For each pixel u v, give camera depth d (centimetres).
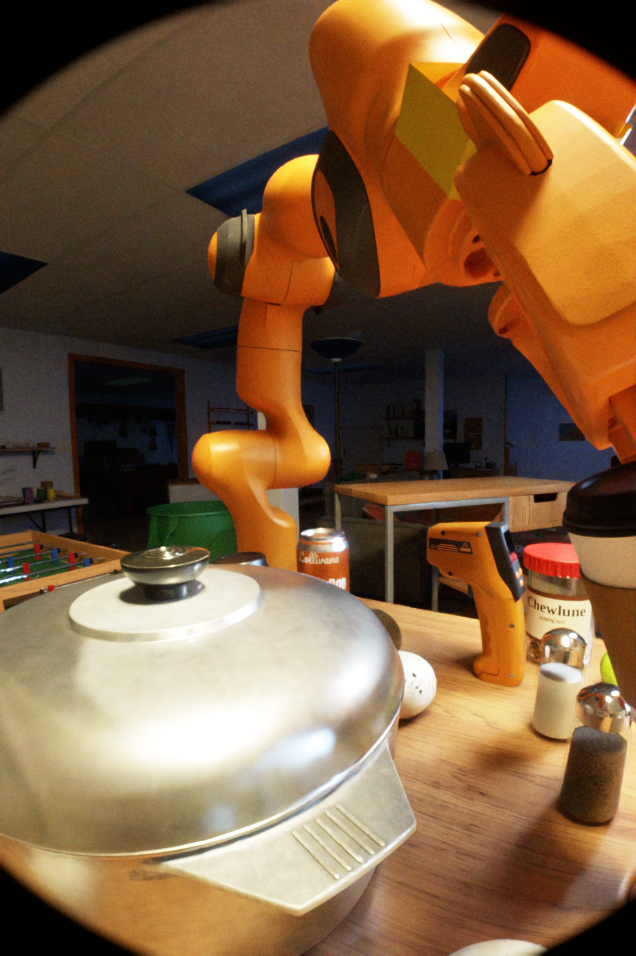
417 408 772.6
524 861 21.7
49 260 241.3
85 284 286.0
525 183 9.1
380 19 16.9
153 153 153.8
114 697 15.0
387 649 22.4
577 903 18.3
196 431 572.9
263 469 74.1
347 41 18.0
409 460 746.1
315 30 20.3
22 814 11.8
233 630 20.2
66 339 419.5
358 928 18.4
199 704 15.2
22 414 388.0
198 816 12.7
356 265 27.2
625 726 22.7
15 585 125.0
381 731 18.0
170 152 154.3
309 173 41.2
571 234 8.4
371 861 12.4
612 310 8.0
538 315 9.2
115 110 126.7
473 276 20.2
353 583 320.8
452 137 14.3
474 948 13.6
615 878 19.3
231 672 16.9
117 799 12.3
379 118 18.2
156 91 120.6
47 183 163.8
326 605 24.0
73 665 16.7
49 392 408.9
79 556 186.7
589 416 13.6
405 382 799.9
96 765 12.8
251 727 14.9
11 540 202.6
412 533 292.7
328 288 62.6
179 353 530.5
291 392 73.1
